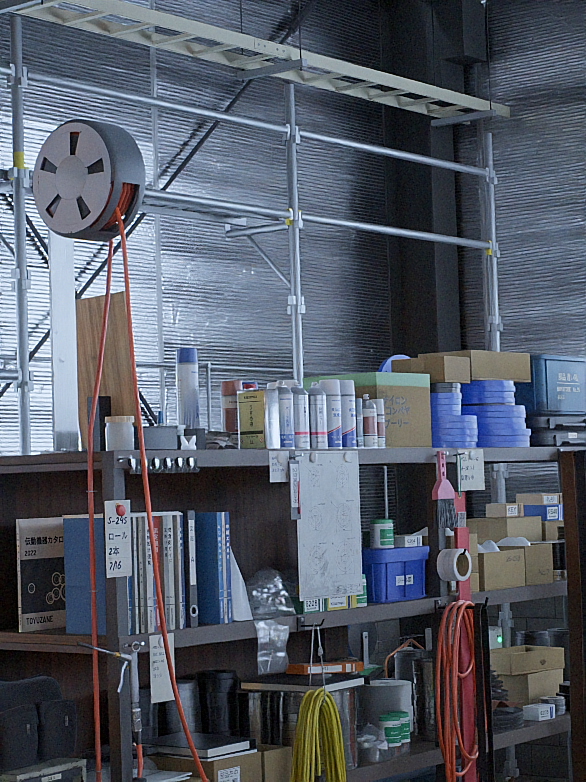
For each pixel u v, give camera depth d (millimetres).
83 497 5278
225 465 4980
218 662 5705
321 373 10849
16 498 5070
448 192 11485
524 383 6515
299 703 5334
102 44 9604
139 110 9804
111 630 4631
